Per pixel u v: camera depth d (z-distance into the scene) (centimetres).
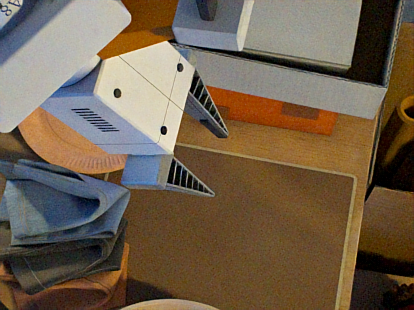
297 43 93.3
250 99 104.7
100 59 47.4
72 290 103.2
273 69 90.2
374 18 100.7
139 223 107.2
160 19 41.6
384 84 89.3
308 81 90.8
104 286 100.7
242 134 111.6
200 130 112.0
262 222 106.8
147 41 43.4
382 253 156.5
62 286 102.5
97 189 102.6
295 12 94.7
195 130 112.0
